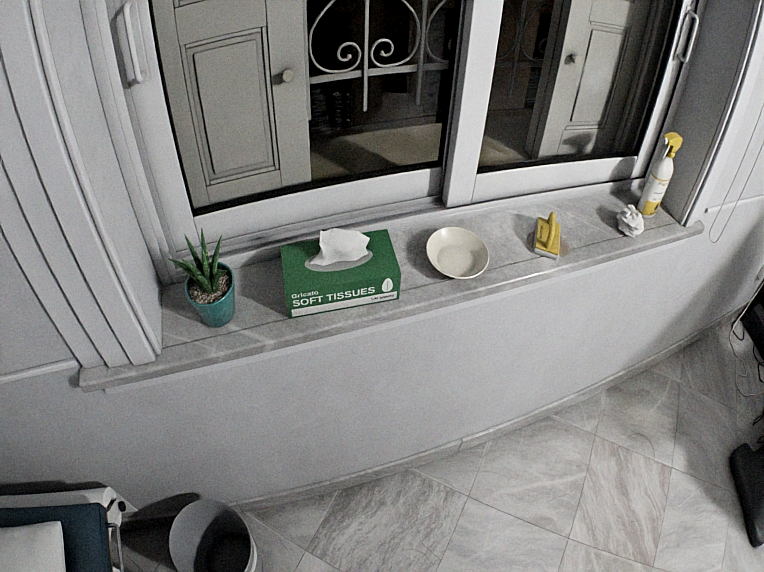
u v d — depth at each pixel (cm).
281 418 118.3
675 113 105.1
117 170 71.1
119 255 67.7
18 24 34.3
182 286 95.2
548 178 111.1
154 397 96.2
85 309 69.5
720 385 191.0
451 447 168.9
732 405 183.0
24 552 70.7
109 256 64.9
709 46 84.3
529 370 146.8
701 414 181.6
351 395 120.4
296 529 155.5
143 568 138.4
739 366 197.6
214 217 94.5
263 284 96.2
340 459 148.6
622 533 150.9
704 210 117.4
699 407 184.1
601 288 125.5
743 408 181.1
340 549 151.7
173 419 104.4
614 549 147.2
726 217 127.0
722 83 84.3
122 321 73.5
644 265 126.0
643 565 140.9
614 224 112.2
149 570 138.3
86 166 55.3
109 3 55.3
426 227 107.8
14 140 44.7
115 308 70.9
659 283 139.5
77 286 65.6
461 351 122.3
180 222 92.1
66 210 55.0
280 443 128.2
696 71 92.3
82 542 83.8
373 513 160.6
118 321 73.1
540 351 139.6
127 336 76.3
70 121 49.3
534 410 176.2
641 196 113.0
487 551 151.3
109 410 94.4
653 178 106.0
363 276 88.9
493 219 110.4
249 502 151.5
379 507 162.1
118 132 67.8
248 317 91.0
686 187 108.8
